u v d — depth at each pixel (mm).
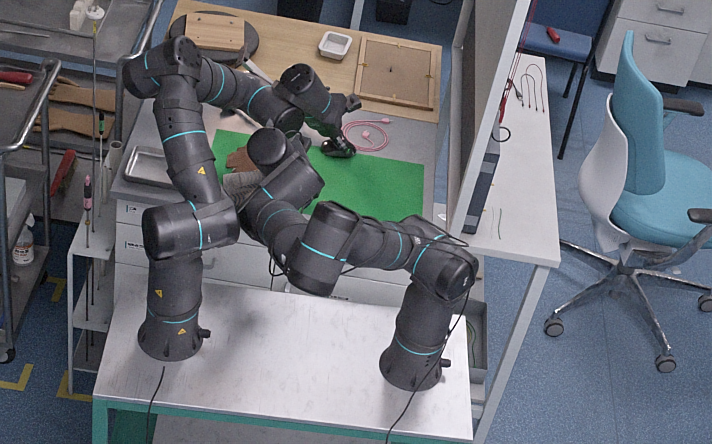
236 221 2585
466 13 3689
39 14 3603
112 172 3352
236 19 3644
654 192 3656
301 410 2726
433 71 3678
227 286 2989
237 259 3157
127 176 2998
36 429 3449
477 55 3141
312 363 2841
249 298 2970
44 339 3711
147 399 2676
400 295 3202
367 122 3380
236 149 3189
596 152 3855
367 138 3319
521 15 2590
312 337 2905
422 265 2602
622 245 4041
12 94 3257
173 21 3667
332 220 2277
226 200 2584
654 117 3473
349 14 5493
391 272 3146
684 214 3873
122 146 3373
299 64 2954
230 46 3526
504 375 3403
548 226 3165
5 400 3509
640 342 4153
